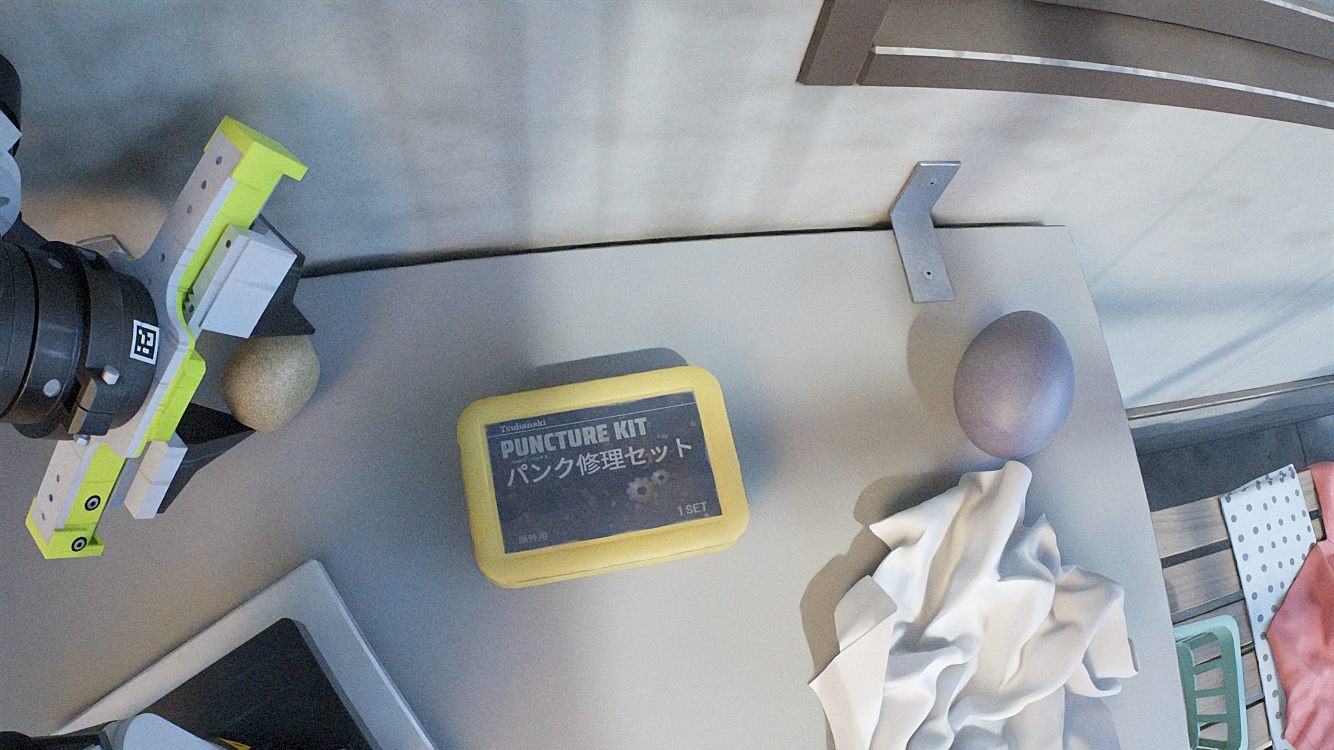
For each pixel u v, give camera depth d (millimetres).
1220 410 1108
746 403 402
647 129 354
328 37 266
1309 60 373
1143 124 386
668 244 426
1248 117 381
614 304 412
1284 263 596
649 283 418
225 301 273
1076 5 338
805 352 414
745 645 362
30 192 294
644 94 331
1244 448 1389
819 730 352
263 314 299
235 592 342
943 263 439
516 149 353
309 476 365
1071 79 340
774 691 357
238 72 270
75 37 226
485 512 340
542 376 395
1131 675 343
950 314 432
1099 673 351
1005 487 362
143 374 247
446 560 360
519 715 341
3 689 303
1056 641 344
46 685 309
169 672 312
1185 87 348
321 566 346
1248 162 429
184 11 234
